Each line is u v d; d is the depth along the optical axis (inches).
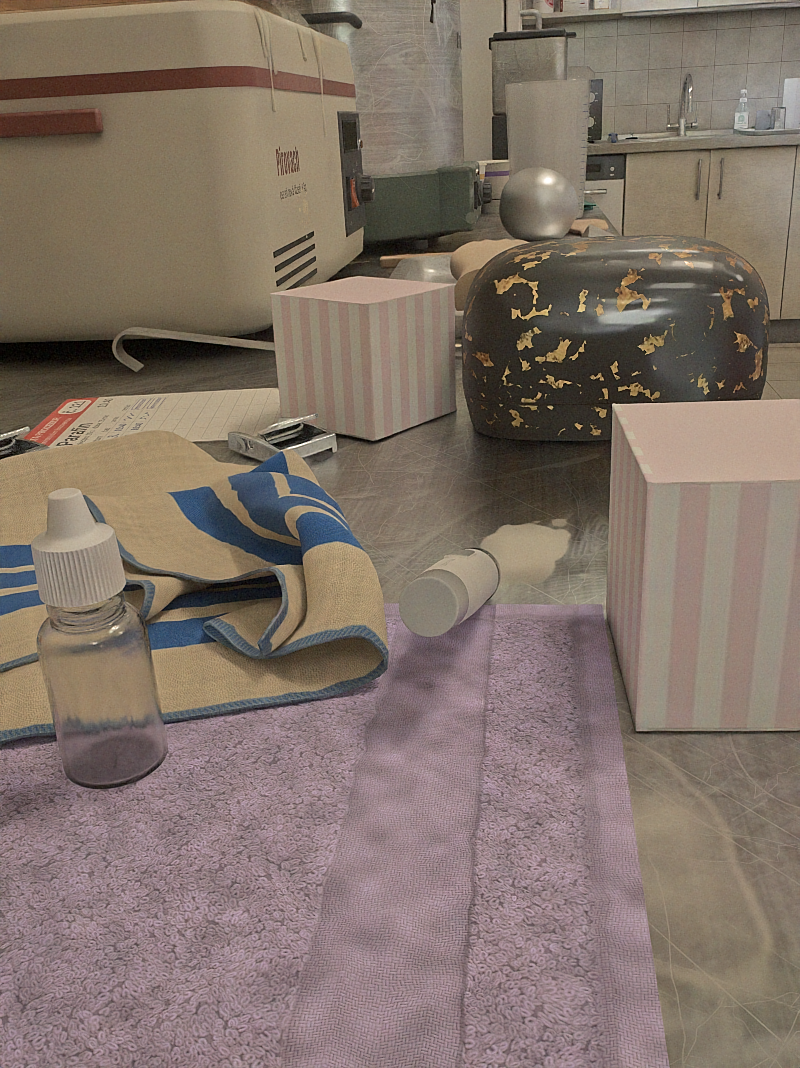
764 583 9.13
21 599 12.84
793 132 164.74
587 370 18.03
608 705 10.02
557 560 13.79
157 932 7.50
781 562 9.04
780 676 9.51
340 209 36.95
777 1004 6.82
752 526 8.92
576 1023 6.54
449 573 9.80
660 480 8.87
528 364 18.18
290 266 29.26
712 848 8.28
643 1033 6.44
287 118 28.90
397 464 18.03
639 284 17.56
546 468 17.41
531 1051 6.36
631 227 172.02
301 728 9.95
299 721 10.07
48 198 26.25
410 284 20.30
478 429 19.50
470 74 75.82
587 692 10.27
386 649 10.53
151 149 25.44
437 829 8.40
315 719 10.09
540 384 18.27
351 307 18.54
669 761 9.42
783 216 168.47
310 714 10.18
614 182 169.57
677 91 182.75
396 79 44.34
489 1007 6.69
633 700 9.98
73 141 25.59
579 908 7.48
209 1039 6.59
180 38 24.35
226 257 26.35
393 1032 6.56
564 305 17.72
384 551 14.38
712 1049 6.52
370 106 44.38
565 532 14.64
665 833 8.48
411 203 46.55
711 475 8.93
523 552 14.04
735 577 9.13
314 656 11.16
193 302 26.91
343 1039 6.53
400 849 8.19
